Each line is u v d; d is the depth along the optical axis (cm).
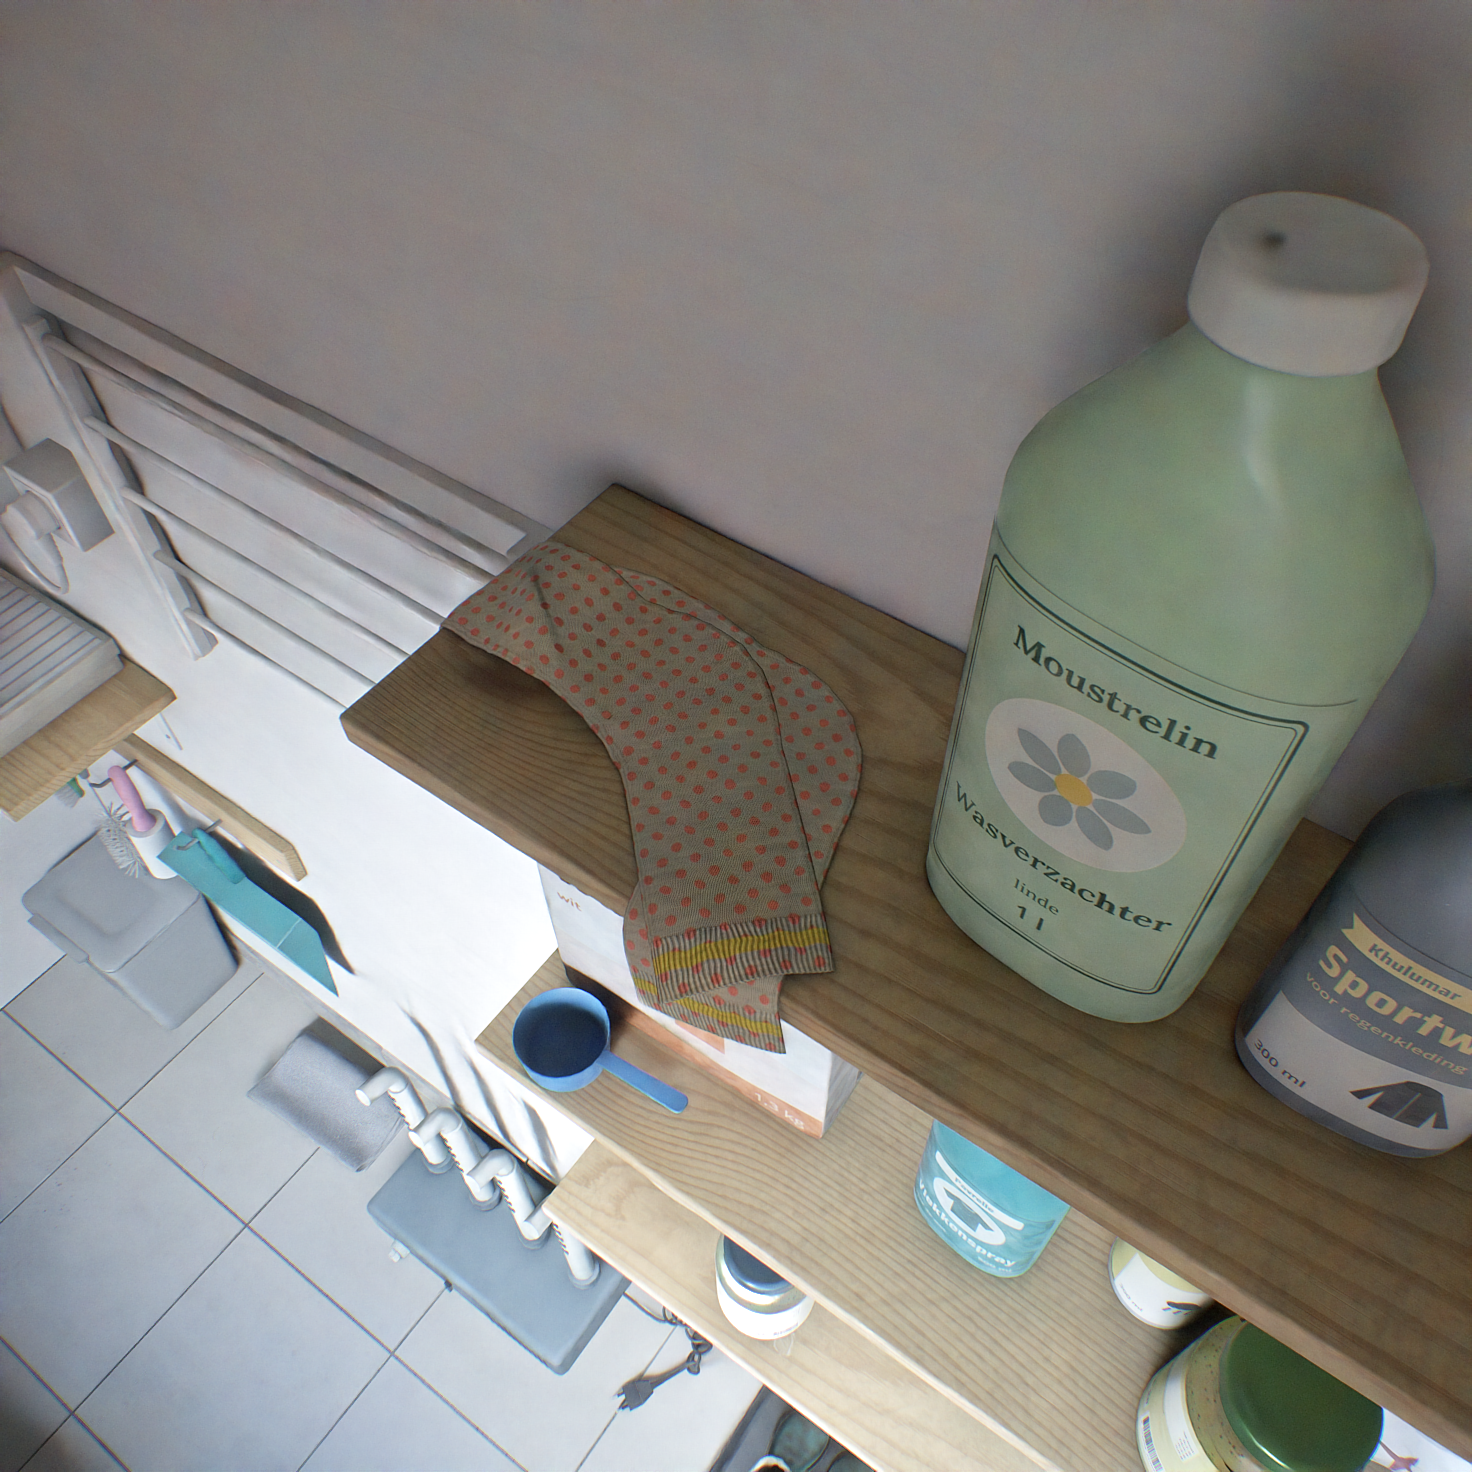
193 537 96.5
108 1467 177.6
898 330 46.0
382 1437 180.0
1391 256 25.2
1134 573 29.8
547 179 51.6
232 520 96.0
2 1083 213.5
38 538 107.0
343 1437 180.0
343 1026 214.3
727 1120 75.7
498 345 61.1
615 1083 77.2
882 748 52.0
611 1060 73.7
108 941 199.3
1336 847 48.9
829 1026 44.2
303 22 54.1
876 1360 97.4
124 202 73.5
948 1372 67.0
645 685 53.5
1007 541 33.0
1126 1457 64.5
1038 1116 42.1
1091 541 30.2
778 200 45.3
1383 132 32.4
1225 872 35.6
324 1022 220.7
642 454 60.1
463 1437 180.0
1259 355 25.5
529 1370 185.6
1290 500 27.1
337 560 84.3
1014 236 40.7
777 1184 73.3
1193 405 27.2
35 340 88.4
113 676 139.2
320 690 104.7
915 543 53.0
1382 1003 35.6
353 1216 199.6
